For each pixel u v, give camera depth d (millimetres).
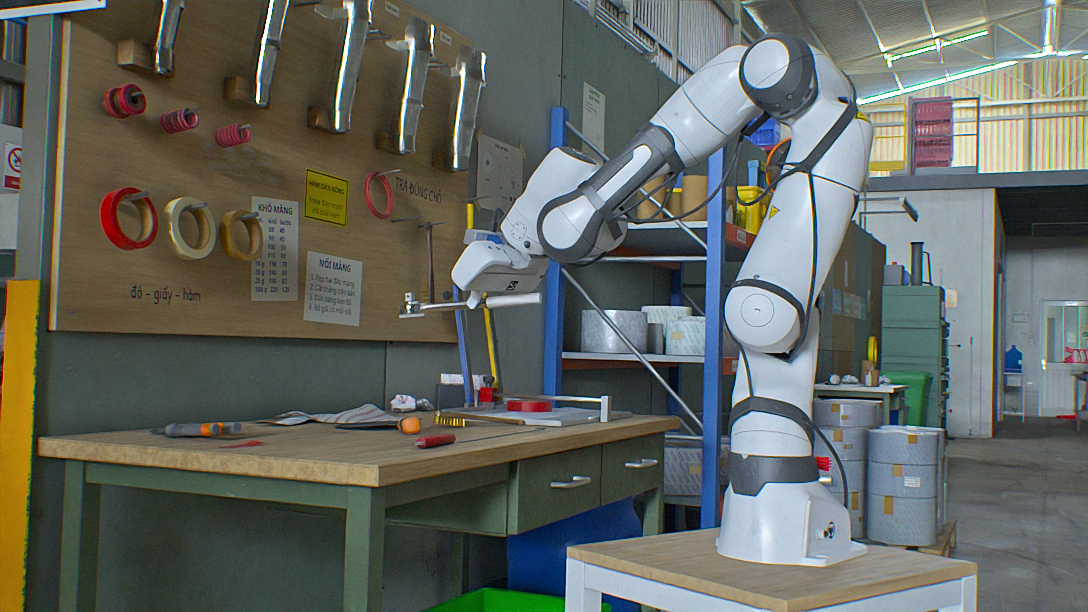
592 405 3899
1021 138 23104
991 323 14070
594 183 1614
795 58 1443
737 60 1563
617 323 3505
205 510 2073
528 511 1950
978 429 14070
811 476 1466
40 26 1750
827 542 1483
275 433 1908
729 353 3624
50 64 1741
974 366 14128
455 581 2875
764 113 1557
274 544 2264
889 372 9799
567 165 1708
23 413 1713
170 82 1955
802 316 1411
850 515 5168
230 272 2106
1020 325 19753
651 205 3505
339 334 2439
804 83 1447
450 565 2883
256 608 2213
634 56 4278
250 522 2193
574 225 1620
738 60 1563
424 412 2599
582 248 1631
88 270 1789
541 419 2284
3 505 1721
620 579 1433
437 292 2840
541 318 3487
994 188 14139
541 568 2935
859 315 9923
